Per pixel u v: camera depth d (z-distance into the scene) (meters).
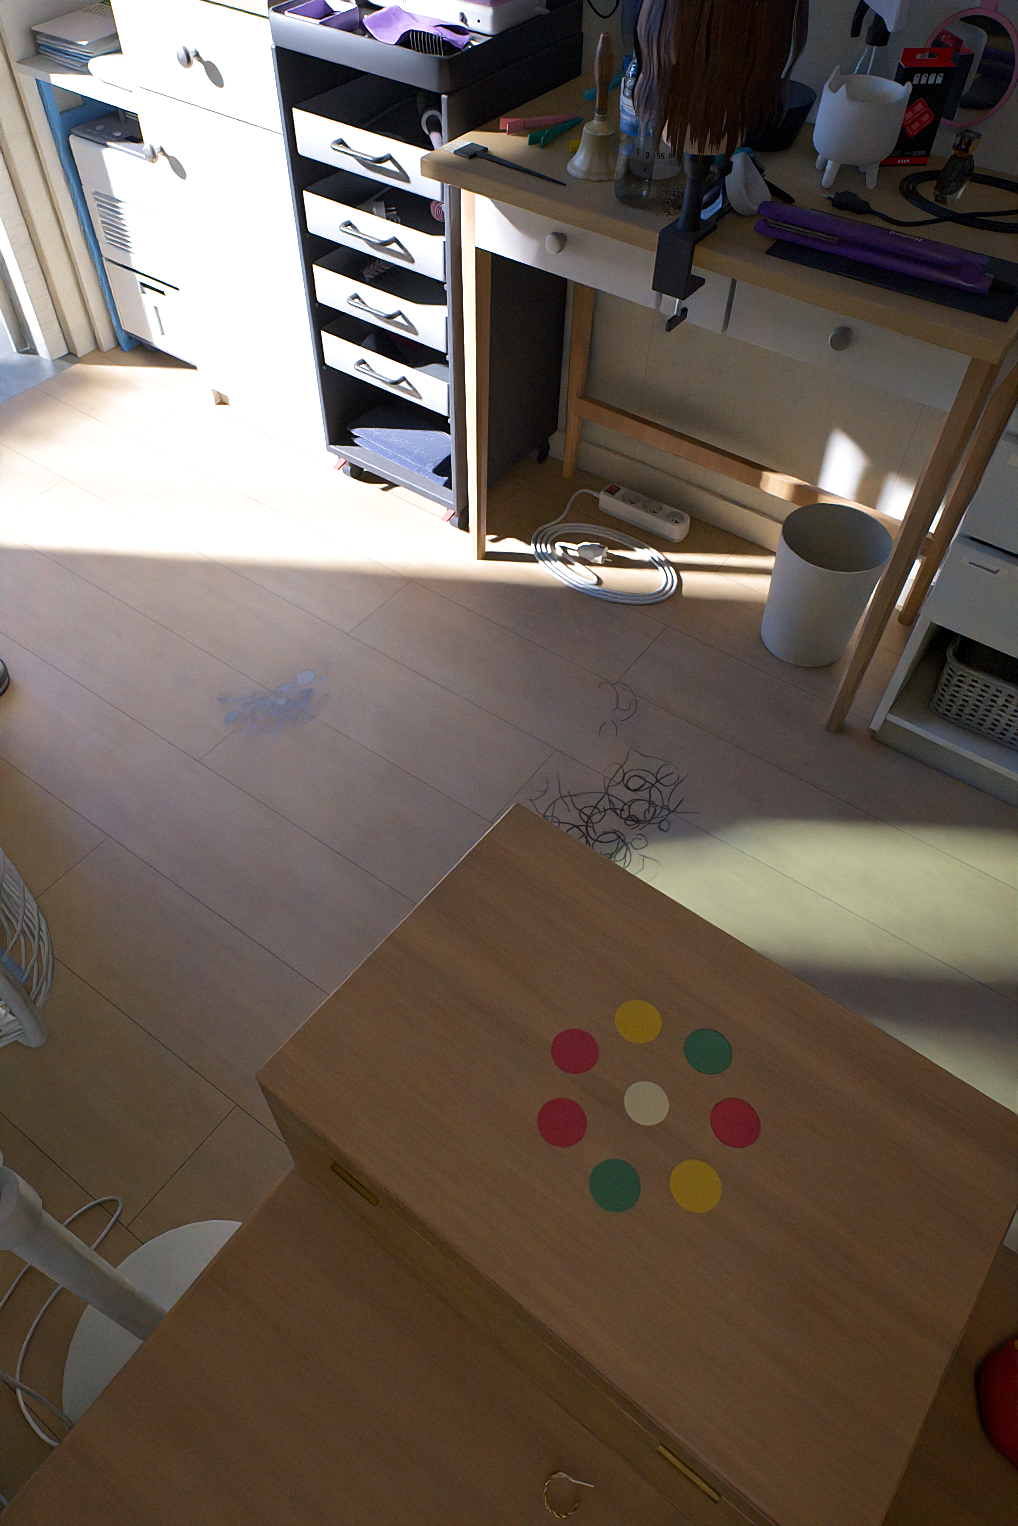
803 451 1.906
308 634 1.910
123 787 1.679
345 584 1.999
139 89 1.854
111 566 2.021
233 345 2.168
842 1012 0.486
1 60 2.043
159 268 2.237
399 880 1.575
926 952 1.511
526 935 0.510
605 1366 0.393
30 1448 1.112
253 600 1.966
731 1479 0.371
